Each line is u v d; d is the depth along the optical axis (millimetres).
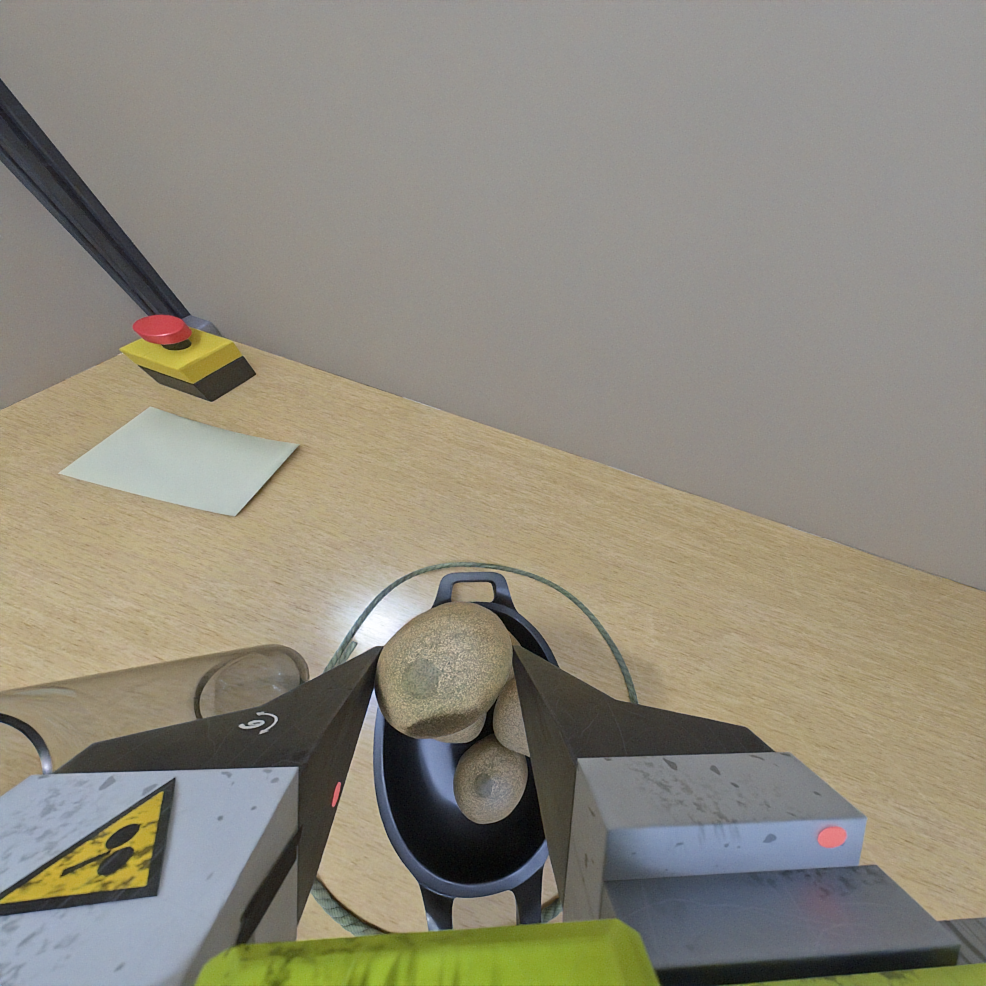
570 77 137
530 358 276
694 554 328
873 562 350
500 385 318
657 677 263
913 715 272
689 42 121
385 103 164
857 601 322
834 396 218
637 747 60
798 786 51
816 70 117
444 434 371
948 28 103
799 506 327
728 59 121
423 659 90
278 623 250
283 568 272
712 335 210
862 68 114
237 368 358
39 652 223
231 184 230
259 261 283
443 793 206
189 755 55
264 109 184
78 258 309
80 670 221
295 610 256
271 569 270
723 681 268
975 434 209
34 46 195
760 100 127
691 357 228
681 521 348
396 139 176
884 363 191
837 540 355
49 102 222
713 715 253
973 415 200
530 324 248
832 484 287
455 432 375
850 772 244
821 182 140
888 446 237
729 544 340
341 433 354
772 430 258
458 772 188
